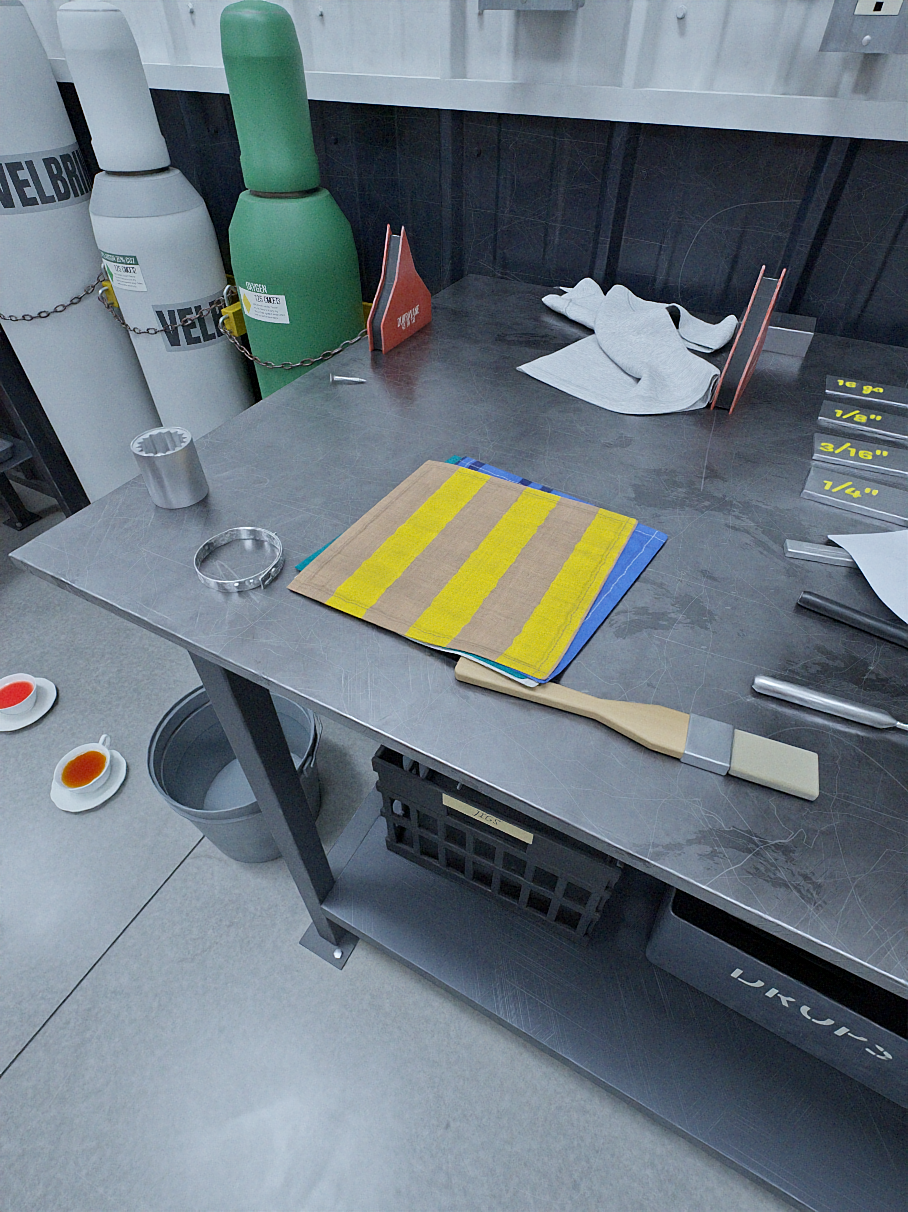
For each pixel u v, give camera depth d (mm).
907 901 258
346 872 948
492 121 766
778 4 591
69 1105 904
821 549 413
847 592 394
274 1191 839
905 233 650
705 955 746
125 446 1254
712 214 719
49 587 1705
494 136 776
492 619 369
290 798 714
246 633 366
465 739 314
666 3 627
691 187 712
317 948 1050
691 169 701
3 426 1897
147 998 1002
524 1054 950
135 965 1036
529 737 315
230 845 1081
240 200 806
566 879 754
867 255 675
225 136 950
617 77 681
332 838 1195
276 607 382
